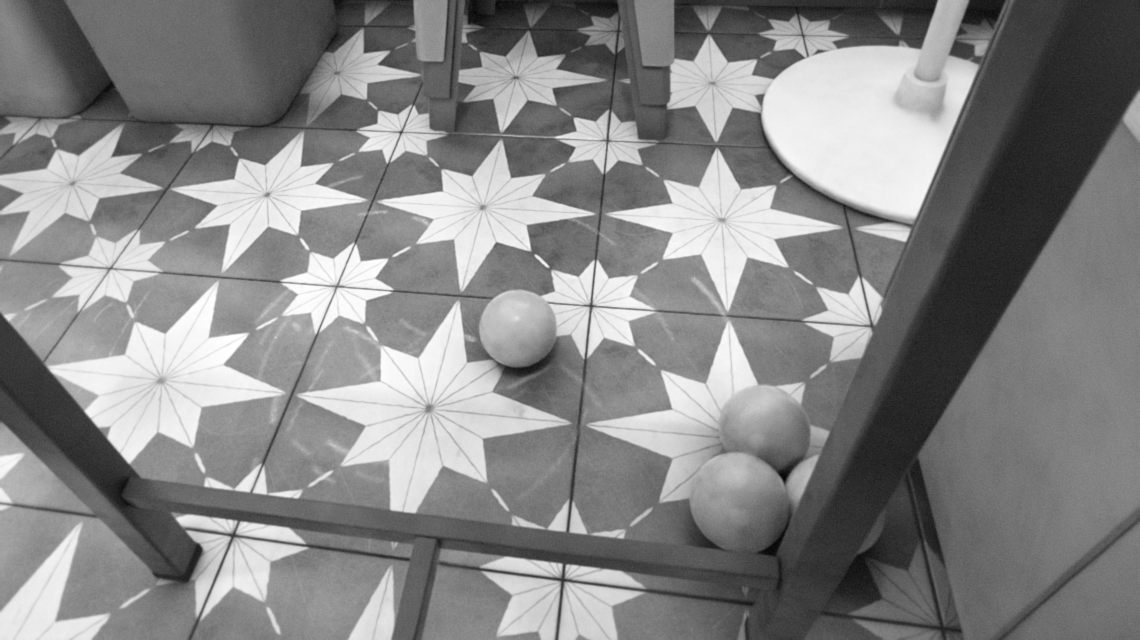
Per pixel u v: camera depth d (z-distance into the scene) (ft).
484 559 2.124
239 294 2.925
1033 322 1.510
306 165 3.485
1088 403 1.316
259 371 2.651
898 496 2.176
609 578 2.064
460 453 2.371
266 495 1.785
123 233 3.225
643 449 2.340
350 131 3.655
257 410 2.534
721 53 3.945
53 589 2.137
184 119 3.762
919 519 2.125
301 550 2.176
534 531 1.681
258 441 2.447
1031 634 1.450
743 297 2.752
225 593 2.100
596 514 2.199
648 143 3.439
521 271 2.918
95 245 3.181
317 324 2.791
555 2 4.448
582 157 3.397
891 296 1.026
